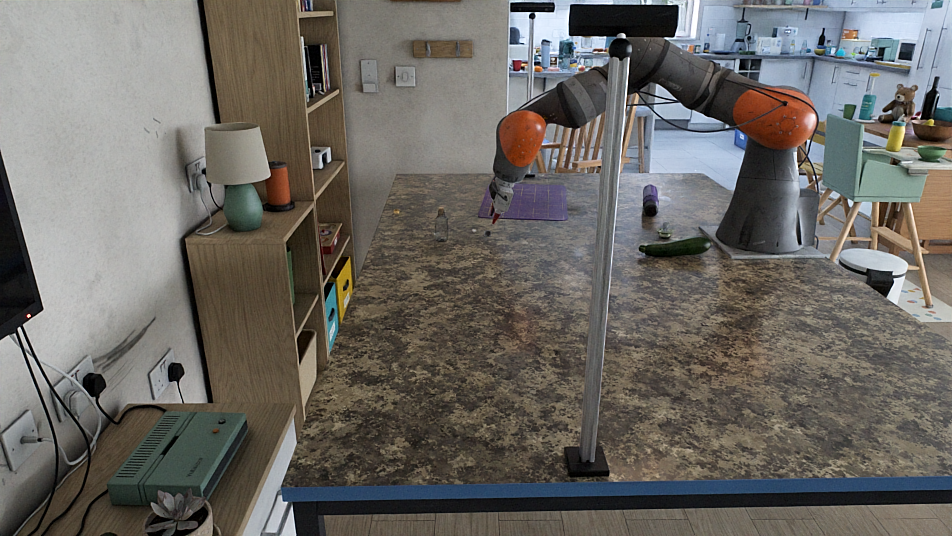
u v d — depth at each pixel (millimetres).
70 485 1364
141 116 1757
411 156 3015
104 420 1581
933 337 1384
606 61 5904
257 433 1533
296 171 2320
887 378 1230
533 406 1138
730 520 1960
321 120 2906
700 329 1413
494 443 1041
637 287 1622
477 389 1187
